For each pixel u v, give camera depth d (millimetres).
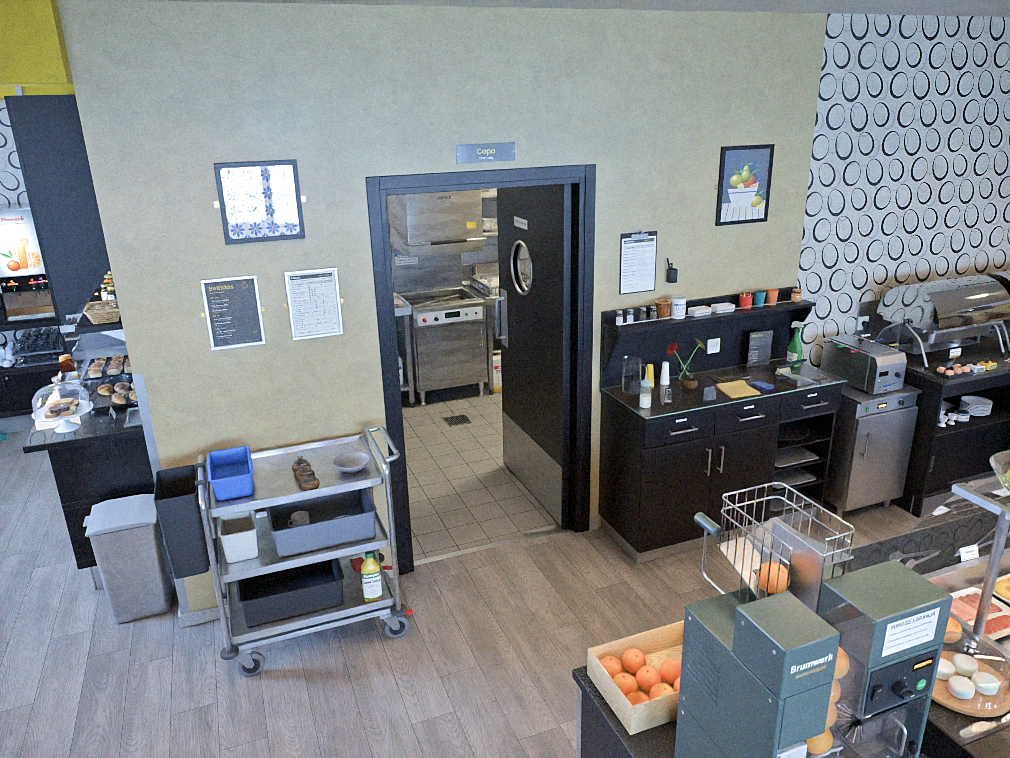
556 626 3754
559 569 4208
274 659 3578
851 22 4136
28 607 3999
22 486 5296
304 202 3396
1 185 6094
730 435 4123
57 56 2777
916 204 4724
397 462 3963
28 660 3612
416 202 5918
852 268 4698
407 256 6646
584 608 3881
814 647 1543
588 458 4406
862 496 4552
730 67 3955
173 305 3332
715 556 4291
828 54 4147
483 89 3526
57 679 3486
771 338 4498
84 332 3702
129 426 3937
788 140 4229
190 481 3444
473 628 3754
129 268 3222
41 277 5866
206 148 3184
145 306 3292
